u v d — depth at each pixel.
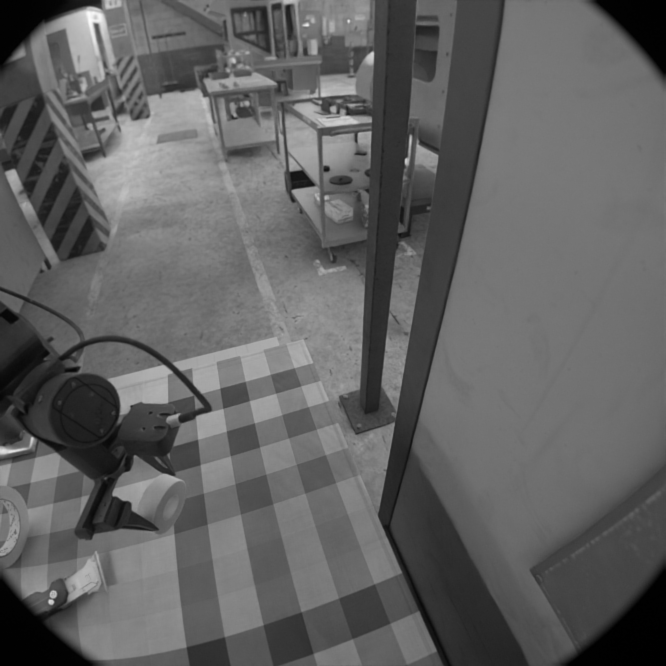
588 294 0.243
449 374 0.462
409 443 0.648
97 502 0.334
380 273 1.131
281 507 0.484
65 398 0.266
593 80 0.194
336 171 2.502
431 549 0.671
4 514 0.460
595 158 0.211
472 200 0.340
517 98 0.255
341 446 0.551
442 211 0.385
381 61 0.764
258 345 0.725
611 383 0.239
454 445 0.492
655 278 0.193
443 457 0.534
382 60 0.759
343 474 0.518
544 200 0.260
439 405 0.508
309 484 0.508
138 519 0.361
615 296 0.222
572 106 0.214
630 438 0.230
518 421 0.350
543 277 0.280
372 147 0.923
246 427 0.581
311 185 3.383
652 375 0.207
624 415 0.232
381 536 0.452
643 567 0.206
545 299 0.283
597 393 0.252
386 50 0.732
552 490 0.319
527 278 0.297
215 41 9.615
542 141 0.246
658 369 0.202
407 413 0.622
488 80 0.273
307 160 2.705
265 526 0.465
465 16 0.271
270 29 7.008
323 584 0.411
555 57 0.213
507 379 0.353
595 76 0.191
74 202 2.568
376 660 0.349
